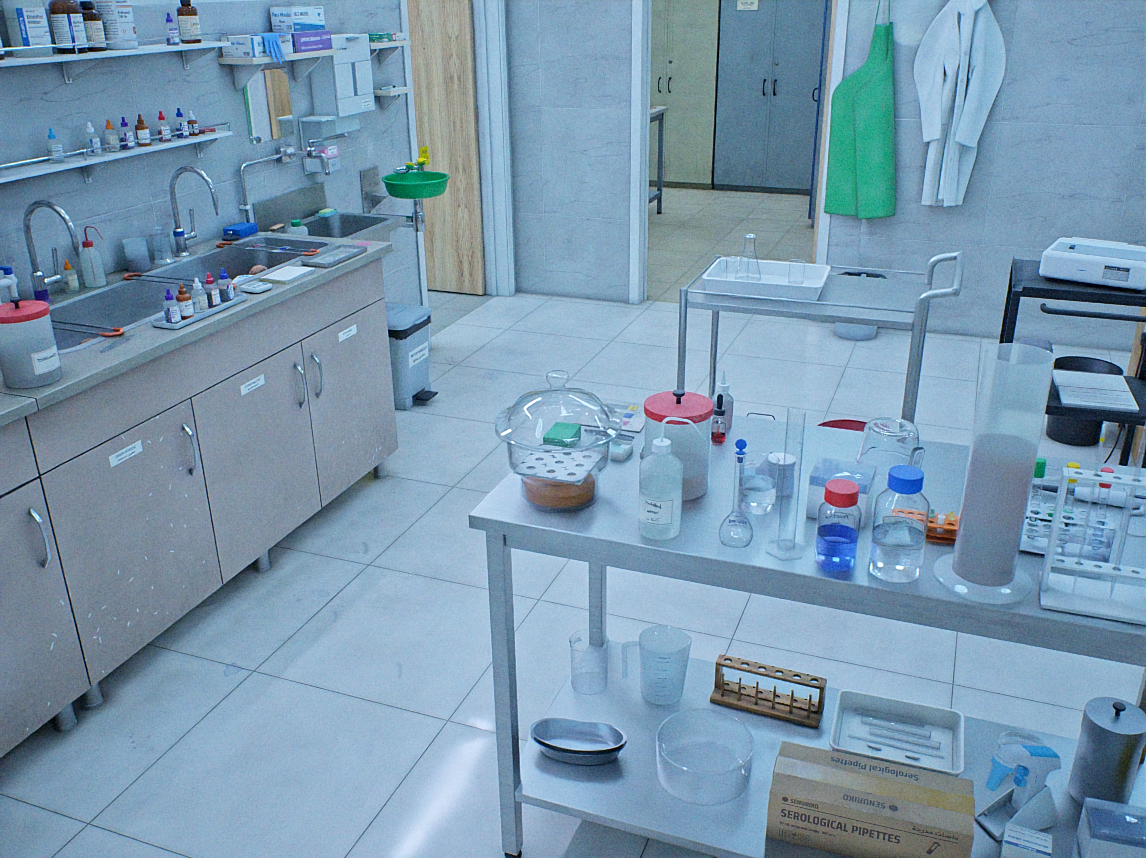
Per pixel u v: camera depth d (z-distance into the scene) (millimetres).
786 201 8709
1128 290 3040
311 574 3319
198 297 2844
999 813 2066
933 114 4986
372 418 3747
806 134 8742
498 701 2063
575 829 2312
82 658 2593
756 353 5212
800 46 8497
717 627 3023
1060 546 1743
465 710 2693
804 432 2202
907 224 5326
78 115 3094
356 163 4499
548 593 3201
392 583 3264
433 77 5797
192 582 2945
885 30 4941
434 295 6238
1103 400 3185
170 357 2741
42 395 2316
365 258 3477
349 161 4448
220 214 3733
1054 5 4733
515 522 1854
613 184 5812
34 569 2416
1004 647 2917
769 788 2143
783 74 8627
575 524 1843
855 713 2352
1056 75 4835
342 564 3374
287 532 3347
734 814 2078
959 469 2029
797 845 2002
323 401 3439
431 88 5826
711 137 9037
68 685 2562
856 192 5268
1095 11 4685
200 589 2982
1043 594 1600
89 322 3054
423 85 5838
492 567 1939
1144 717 2029
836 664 2854
